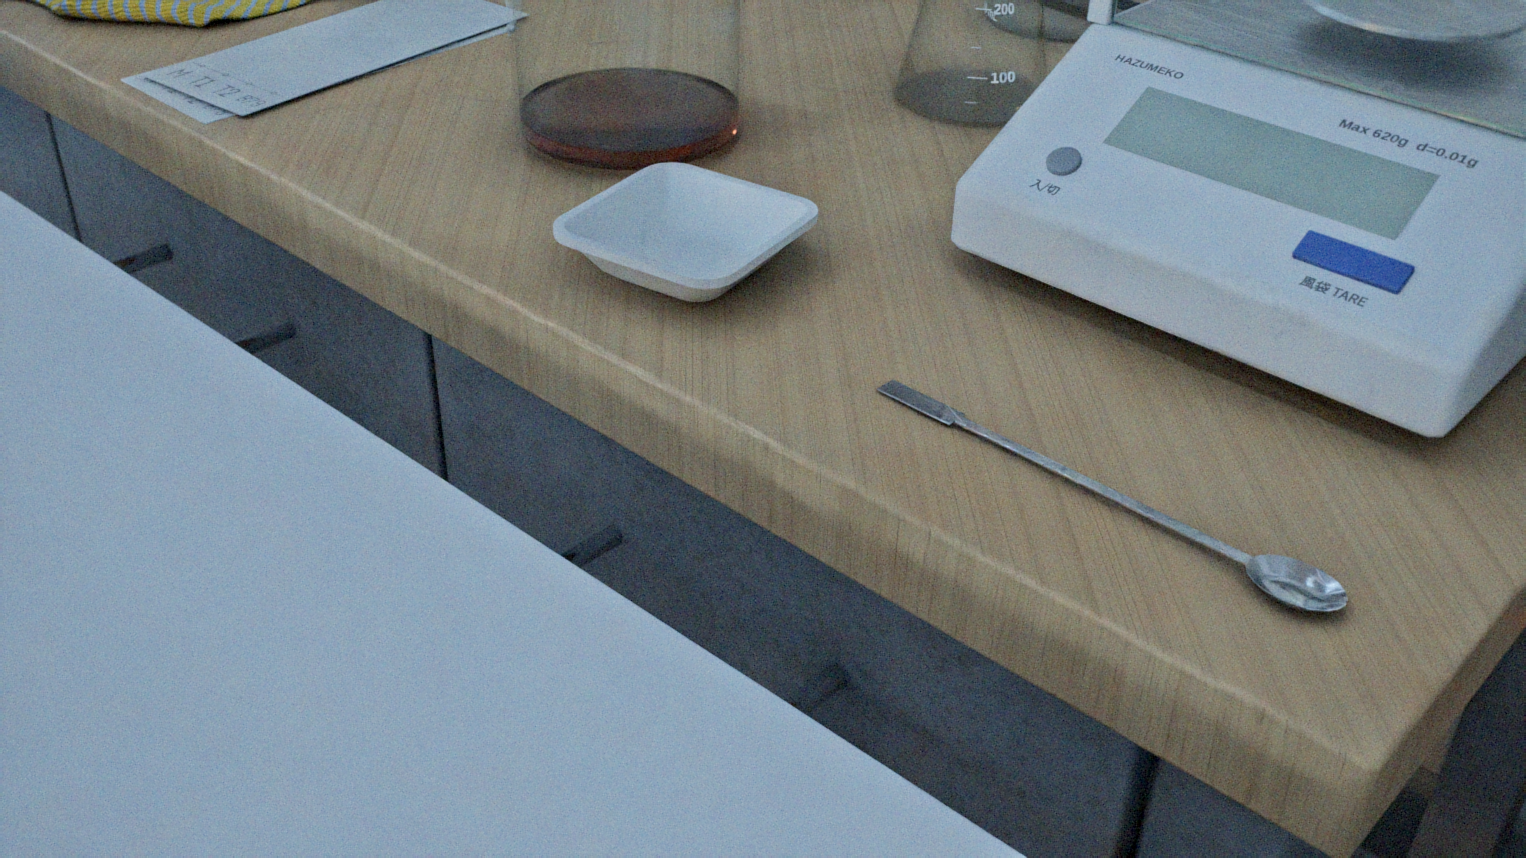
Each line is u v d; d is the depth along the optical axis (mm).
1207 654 450
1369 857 1125
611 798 372
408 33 877
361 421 816
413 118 779
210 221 847
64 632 419
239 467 485
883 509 511
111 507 467
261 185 730
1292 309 544
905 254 662
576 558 664
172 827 362
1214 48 629
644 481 651
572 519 705
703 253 655
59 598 431
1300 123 591
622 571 693
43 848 356
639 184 664
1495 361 534
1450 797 1062
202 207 847
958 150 757
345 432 503
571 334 600
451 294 649
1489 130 565
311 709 396
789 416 553
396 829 363
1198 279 565
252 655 412
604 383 596
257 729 389
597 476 675
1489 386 543
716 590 646
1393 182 561
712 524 629
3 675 404
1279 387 576
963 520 503
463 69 838
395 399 778
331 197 700
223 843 358
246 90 800
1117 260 587
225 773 377
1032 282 642
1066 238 599
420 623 425
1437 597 474
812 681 600
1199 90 616
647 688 405
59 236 618
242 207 754
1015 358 590
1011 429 549
